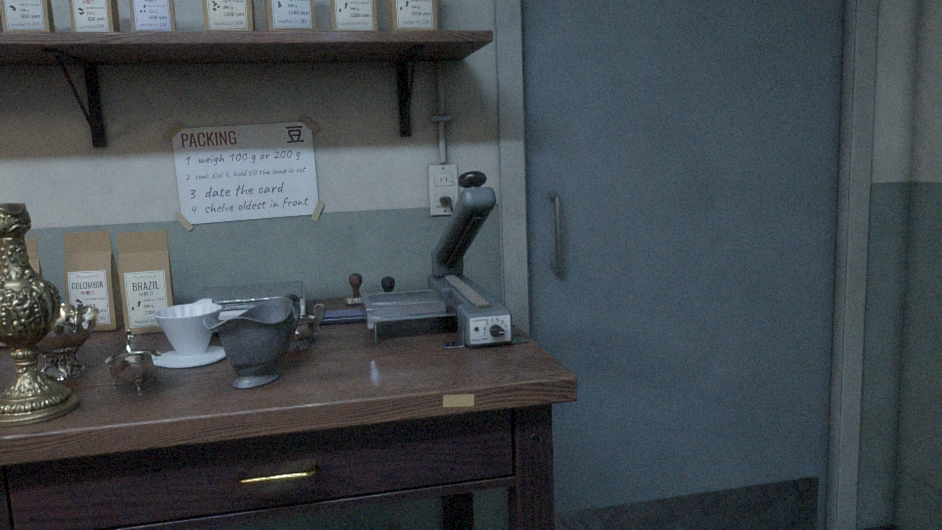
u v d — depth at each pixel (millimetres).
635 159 1906
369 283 1772
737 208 1987
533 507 1148
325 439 1064
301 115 1686
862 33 1948
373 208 1750
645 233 1940
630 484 2034
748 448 2099
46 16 1334
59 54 1355
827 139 2016
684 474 2066
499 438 1122
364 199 1743
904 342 2114
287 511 1069
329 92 1692
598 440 1994
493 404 1078
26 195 1589
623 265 1939
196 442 994
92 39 1295
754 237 2010
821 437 2146
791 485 2145
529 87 1820
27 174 1583
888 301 2094
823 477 2167
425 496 1111
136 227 1643
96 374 1199
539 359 1190
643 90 1884
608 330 1956
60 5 1553
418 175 1762
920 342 2058
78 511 1005
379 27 1696
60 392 1025
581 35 1830
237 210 1681
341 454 1072
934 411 2027
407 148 1748
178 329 1213
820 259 2063
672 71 1894
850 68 1972
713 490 2093
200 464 1031
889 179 2040
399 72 1709
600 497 2019
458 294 1424
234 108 1654
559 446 1972
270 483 1056
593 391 1971
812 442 2142
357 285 1653
